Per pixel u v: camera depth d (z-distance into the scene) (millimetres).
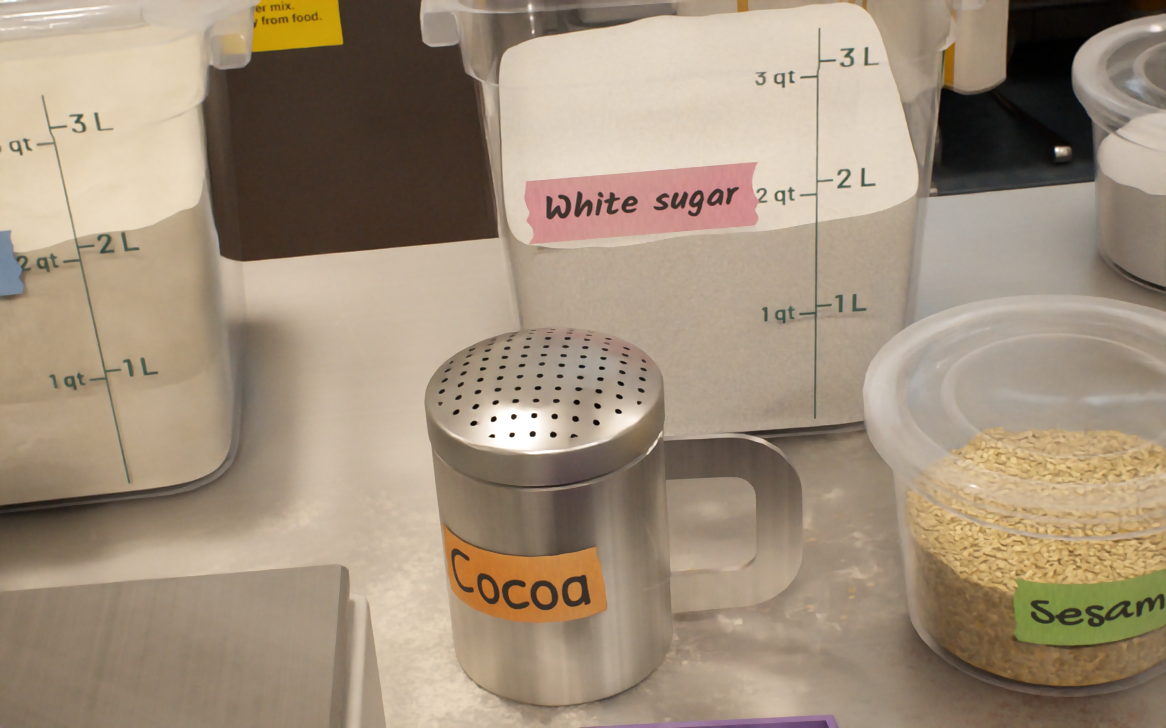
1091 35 2798
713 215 698
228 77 2050
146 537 726
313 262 895
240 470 759
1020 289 840
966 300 834
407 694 645
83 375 710
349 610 567
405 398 795
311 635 539
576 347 622
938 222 893
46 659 537
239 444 774
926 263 863
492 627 626
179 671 530
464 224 2156
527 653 625
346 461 760
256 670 528
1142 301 826
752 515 716
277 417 788
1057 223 886
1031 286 841
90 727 513
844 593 676
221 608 552
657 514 622
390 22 2037
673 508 722
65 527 734
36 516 741
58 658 537
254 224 2134
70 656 538
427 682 649
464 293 863
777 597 676
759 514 632
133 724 513
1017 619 610
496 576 613
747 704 632
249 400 800
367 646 561
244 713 514
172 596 557
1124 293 832
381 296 865
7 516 742
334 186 2120
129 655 537
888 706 627
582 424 592
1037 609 605
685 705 633
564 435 590
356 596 573
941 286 845
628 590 621
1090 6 2622
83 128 656
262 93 2062
